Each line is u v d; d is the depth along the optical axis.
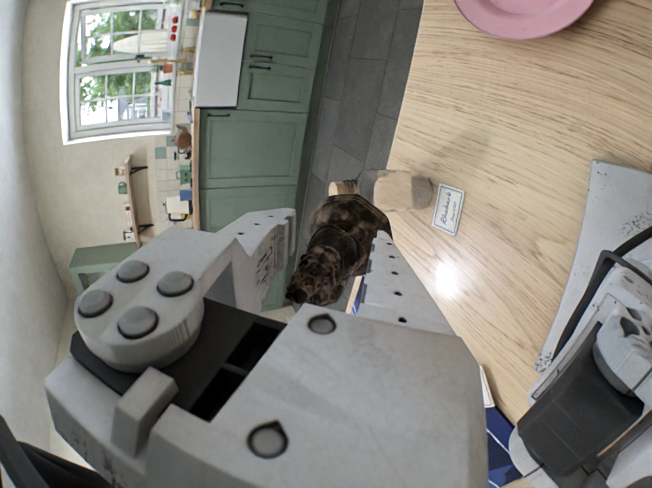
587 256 0.133
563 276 0.160
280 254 0.102
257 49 1.552
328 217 0.117
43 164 1.606
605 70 0.103
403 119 0.289
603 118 0.116
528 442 0.052
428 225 0.278
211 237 0.058
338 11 1.635
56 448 1.105
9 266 1.228
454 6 0.195
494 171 0.205
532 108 0.163
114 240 2.293
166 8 1.631
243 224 0.093
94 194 1.993
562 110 0.142
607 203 0.117
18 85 1.119
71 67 1.464
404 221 0.309
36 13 0.906
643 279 0.057
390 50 1.291
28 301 1.446
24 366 1.170
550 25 0.118
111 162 1.945
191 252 0.052
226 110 1.689
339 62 1.724
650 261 0.086
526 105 0.167
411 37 1.146
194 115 1.582
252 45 1.518
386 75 1.357
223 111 1.684
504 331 0.207
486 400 0.214
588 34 0.104
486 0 0.160
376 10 1.311
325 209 0.120
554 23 0.115
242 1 1.320
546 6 0.119
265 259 0.088
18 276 1.344
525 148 0.176
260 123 1.848
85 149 1.768
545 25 0.121
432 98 0.248
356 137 1.677
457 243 0.248
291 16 1.497
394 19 1.211
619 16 0.075
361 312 0.057
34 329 1.457
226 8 1.308
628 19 0.070
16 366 1.066
